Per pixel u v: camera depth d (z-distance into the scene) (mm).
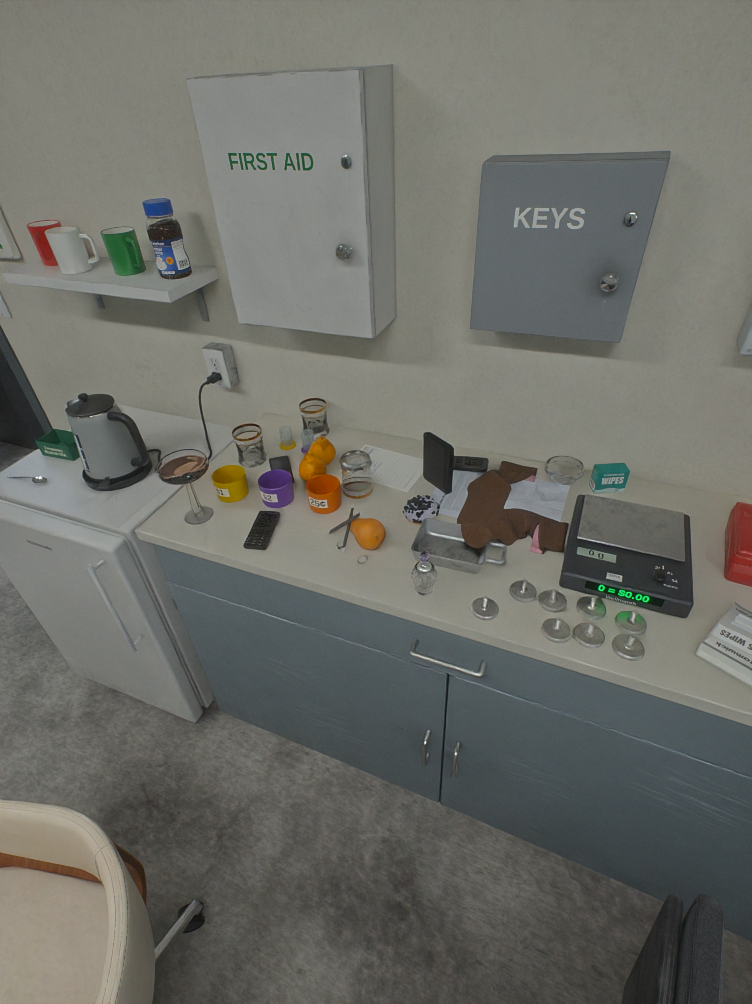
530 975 1305
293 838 1552
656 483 1285
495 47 941
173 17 1115
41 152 1431
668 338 1100
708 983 612
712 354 1087
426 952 1346
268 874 1489
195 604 1387
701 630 959
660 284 1050
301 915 1415
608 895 1416
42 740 1830
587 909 1395
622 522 1101
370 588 1075
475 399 1352
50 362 1941
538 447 1363
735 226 956
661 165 874
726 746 920
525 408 1313
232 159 1081
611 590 994
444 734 1303
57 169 1442
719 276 1007
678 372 1130
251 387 1629
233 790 1663
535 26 906
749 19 815
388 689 1257
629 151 951
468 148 1041
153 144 1292
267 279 1210
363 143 971
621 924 1370
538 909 1399
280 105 987
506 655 1009
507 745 1195
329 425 1579
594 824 1245
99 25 1184
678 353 1109
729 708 849
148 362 1742
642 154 920
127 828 1601
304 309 1218
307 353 1472
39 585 1594
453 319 1251
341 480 1364
